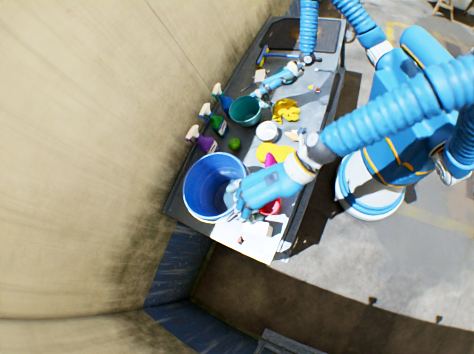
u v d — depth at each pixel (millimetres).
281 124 1113
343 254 1437
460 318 817
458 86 183
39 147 517
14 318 443
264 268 1622
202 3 888
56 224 634
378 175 931
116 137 794
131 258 1043
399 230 1319
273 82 909
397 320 1081
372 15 2105
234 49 1272
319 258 1496
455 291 934
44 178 560
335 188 1534
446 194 1217
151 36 747
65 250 684
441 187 1254
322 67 1148
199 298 1715
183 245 1454
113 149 798
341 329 1231
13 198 461
